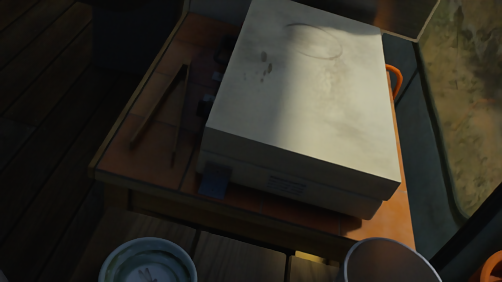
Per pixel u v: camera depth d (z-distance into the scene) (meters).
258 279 0.499
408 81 1.389
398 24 1.147
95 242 0.483
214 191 0.760
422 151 1.143
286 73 0.857
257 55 0.878
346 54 0.972
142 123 0.810
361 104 0.844
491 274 0.441
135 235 0.501
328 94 0.840
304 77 0.863
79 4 2.410
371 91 0.886
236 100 0.757
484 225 0.632
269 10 1.034
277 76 0.842
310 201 0.767
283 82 0.832
